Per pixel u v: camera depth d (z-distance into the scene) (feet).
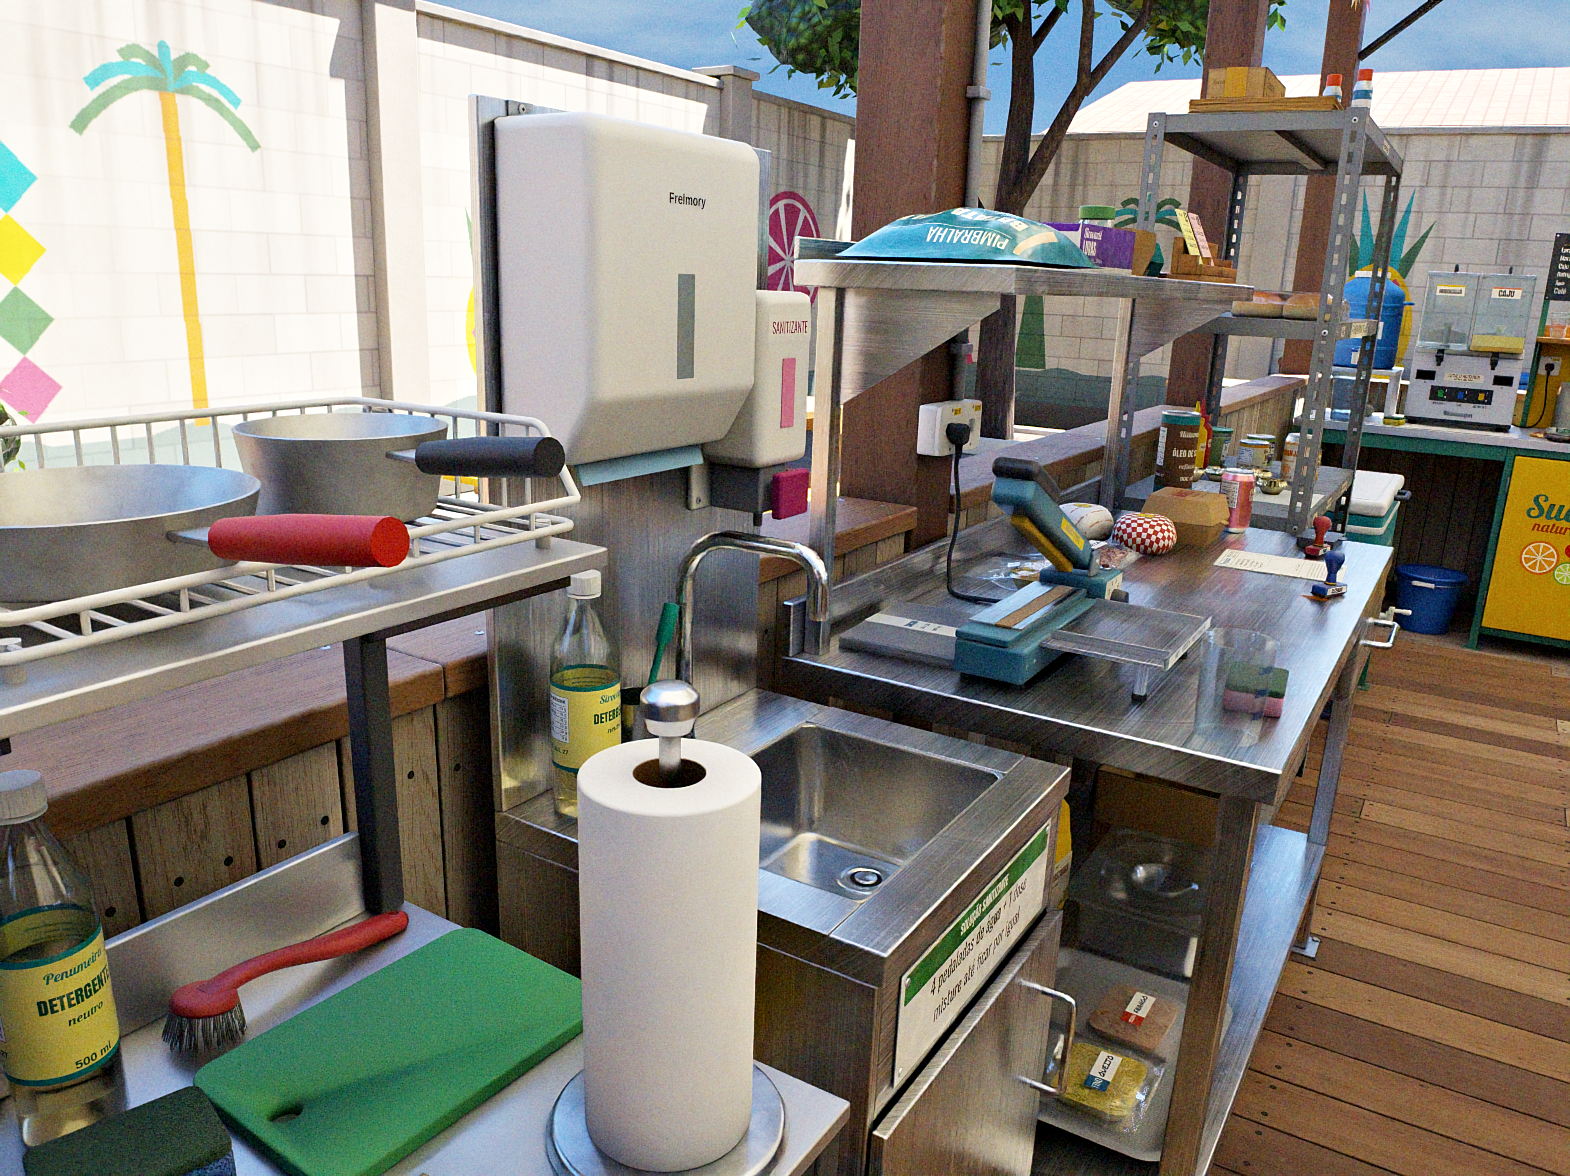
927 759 3.965
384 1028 2.455
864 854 4.126
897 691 4.452
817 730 4.183
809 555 3.414
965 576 6.090
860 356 4.360
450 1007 2.537
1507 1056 6.792
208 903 2.567
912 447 5.814
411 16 19.617
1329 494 8.715
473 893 3.652
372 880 2.943
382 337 20.610
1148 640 4.517
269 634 1.741
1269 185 31.713
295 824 3.023
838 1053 2.900
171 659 1.616
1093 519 6.926
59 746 2.642
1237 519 7.399
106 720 2.804
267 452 2.124
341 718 3.016
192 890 2.788
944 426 5.708
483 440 1.980
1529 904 8.563
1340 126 7.024
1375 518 10.927
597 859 1.952
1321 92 16.265
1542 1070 6.666
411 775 3.338
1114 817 7.296
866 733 4.107
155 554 1.715
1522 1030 7.044
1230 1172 5.848
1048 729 4.143
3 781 1.980
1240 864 3.936
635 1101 2.046
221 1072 2.293
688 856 1.908
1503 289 14.128
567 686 3.249
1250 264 32.449
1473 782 10.763
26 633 1.704
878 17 5.406
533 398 3.013
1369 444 15.102
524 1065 2.385
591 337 2.873
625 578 3.705
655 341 3.058
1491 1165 5.907
